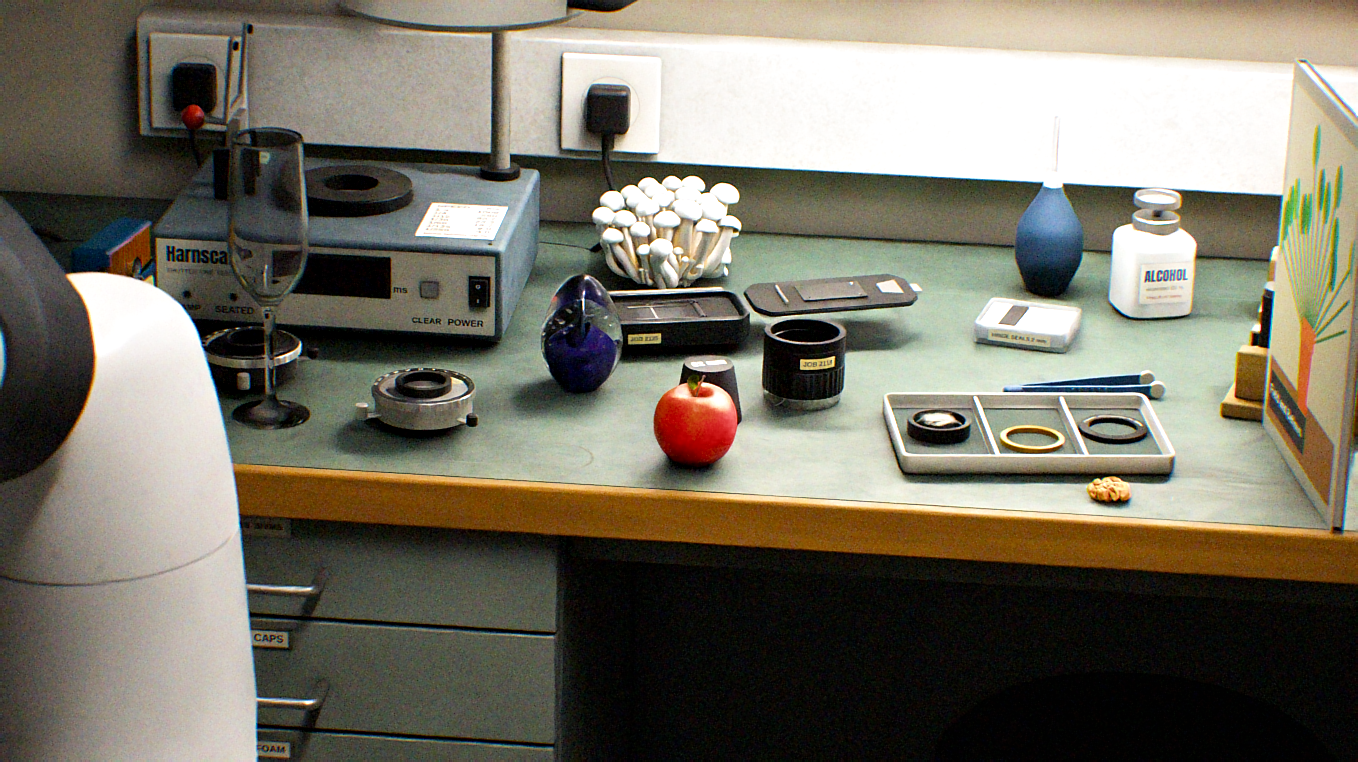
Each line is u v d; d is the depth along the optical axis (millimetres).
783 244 3071
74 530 1411
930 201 3081
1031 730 2875
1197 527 2499
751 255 3041
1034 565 2576
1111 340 2861
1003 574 2581
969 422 2636
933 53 3001
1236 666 3139
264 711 2645
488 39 3020
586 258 3022
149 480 1414
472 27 2464
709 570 3157
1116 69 2976
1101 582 2575
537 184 2960
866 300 2826
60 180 3153
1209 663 3140
